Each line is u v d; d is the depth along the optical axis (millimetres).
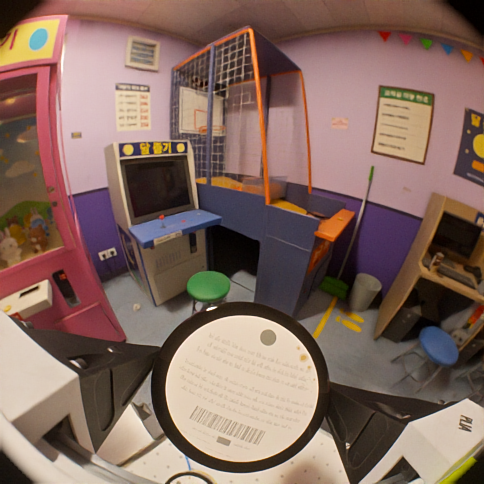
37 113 336
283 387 64
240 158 2106
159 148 1156
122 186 1012
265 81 1507
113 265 1648
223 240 2630
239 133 1978
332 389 67
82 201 1222
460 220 772
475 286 643
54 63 278
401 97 847
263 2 689
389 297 1297
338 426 51
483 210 692
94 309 810
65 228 599
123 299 1440
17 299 429
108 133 1174
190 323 80
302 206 1778
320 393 62
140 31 854
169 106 1471
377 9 461
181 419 54
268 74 1401
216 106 1793
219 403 60
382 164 1171
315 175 1599
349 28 781
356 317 1404
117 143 919
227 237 2727
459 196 816
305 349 74
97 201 1330
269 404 60
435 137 806
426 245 858
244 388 64
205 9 769
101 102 1003
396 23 509
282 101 1501
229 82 1663
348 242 1598
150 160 1158
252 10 795
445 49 392
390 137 1041
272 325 80
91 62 756
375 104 1010
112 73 934
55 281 617
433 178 927
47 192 491
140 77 1123
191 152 1343
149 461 167
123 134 1278
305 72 1231
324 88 1206
